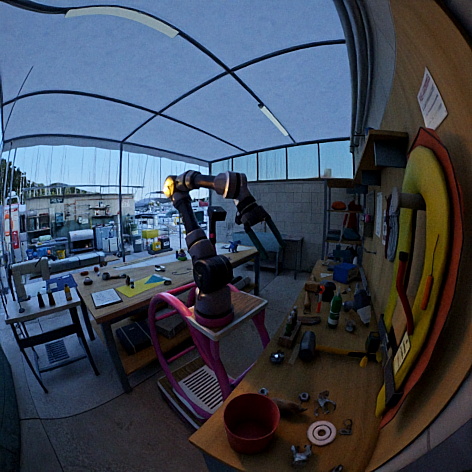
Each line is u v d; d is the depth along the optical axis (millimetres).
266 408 391
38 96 862
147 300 1324
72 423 517
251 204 594
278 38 1173
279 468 235
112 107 1989
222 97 2258
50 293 939
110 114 2136
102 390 1079
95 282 1512
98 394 1015
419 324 194
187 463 632
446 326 158
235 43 1274
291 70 1641
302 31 1024
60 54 534
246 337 2107
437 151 166
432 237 195
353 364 580
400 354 230
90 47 771
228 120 2952
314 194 4066
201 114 2692
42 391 569
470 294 81
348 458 181
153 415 1001
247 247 3228
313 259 4239
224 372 674
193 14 855
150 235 6617
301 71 1631
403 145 501
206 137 3703
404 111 411
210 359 682
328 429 328
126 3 458
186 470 565
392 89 462
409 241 333
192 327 744
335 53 1213
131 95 1861
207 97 2230
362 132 1849
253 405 411
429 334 165
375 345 409
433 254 183
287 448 303
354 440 246
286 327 774
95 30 586
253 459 280
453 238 137
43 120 1392
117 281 1599
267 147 4495
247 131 3446
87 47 744
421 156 222
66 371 1077
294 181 4283
